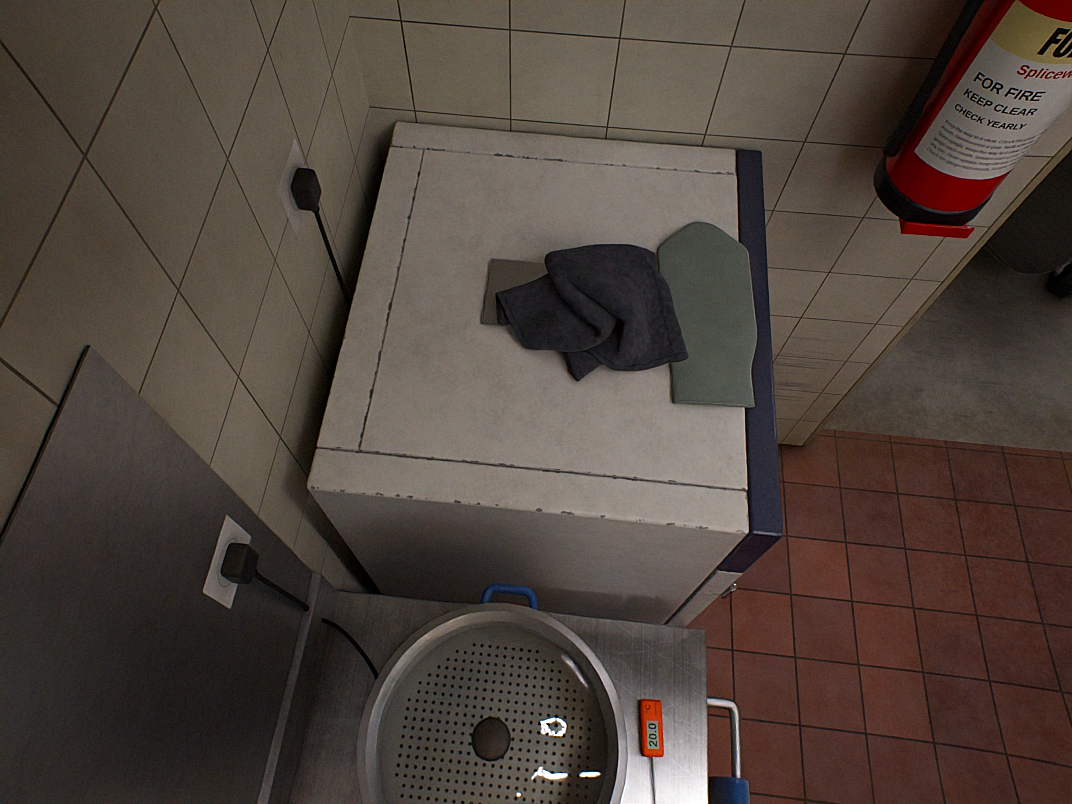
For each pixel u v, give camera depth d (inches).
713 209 43.38
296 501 39.24
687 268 40.95
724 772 67.19
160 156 23.52
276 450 35.65
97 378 20.99
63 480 19.96
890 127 43.57
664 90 42.83
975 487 79.78
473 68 42.86
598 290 38.01
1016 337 88.37
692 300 40.00
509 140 45.75
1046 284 91.84
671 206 43.47
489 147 45.47
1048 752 68.51
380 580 51.29
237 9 27.81
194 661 28.77
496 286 40.52
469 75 43.31
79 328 20.35
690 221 42.97
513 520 36.60
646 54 40.91
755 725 68.97
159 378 24.62
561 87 43.36
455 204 43.42
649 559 40.06
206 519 28.54
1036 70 32.56
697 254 41.40
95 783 23.09
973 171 37.35
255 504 33.75
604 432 36.81
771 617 73.39
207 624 29.57
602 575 44.07
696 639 44.93
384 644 44.65
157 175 23.44
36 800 20.58
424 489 35.37
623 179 44.39
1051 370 86.36
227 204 28.31
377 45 42.22
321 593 42.94
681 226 42.80
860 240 52.14
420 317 39.83
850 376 68.07
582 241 42.27
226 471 30.38
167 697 26.92
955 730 69.03
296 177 34.32
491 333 39.41
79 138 19.71
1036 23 31.42
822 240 52.51
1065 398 84.73
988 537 77.30
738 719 43.41
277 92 32.04
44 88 18.39
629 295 38.37
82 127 19.80
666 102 43.54
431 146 45.46
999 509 78.69
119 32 21.05
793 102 42.69
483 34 40.88
